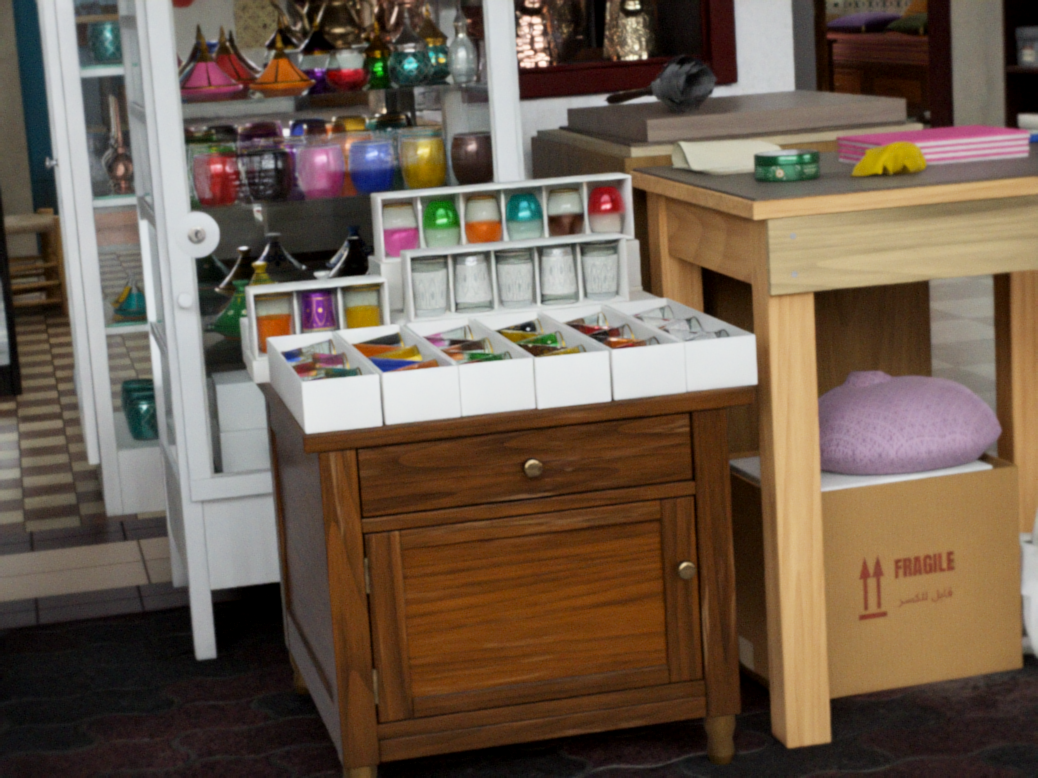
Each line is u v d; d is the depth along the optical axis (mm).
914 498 2789
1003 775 2509
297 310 2792
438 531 2461
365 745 2480
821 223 2518
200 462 3068
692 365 2497
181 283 3022
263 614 3352
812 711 2631
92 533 3913
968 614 2837
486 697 2507
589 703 2538
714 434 2514
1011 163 2710
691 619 2548
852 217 2525
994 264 2575
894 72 12787
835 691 2801
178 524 3262
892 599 2803
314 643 2687
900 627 2812
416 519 2452
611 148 3095
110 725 2884
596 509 2500
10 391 5395
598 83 3563
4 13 8159
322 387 2398
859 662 2804
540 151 3468
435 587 2479
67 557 3754
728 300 3069
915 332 3141
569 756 2664
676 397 2488
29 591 3551
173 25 2966
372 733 2480
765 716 2754
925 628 2823
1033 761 2545
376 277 2781
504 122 3087
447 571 2479
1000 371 3117
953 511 2807
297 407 2454
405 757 2495
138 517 4030
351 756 2478
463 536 2469
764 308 2548
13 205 8280
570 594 2517
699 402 2495
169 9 2961
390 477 2439
